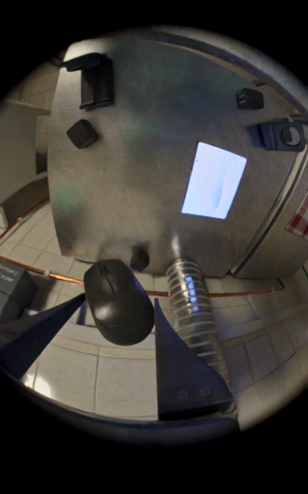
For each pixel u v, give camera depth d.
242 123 0.193
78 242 0.344
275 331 0.374
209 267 0.446
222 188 0.277
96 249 0.363
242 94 0.139
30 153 0.449
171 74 0.138
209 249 0.394
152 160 0.241
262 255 0.442
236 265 0.511
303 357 0.249
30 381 0.108
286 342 0.326
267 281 0.635
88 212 0.294
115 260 0.162
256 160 0.240
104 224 0.318
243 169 0.249
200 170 0.251
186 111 0.185
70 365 0.190
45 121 0.691
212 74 0.133
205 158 0.236
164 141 0.220
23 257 0.356
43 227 0.510
